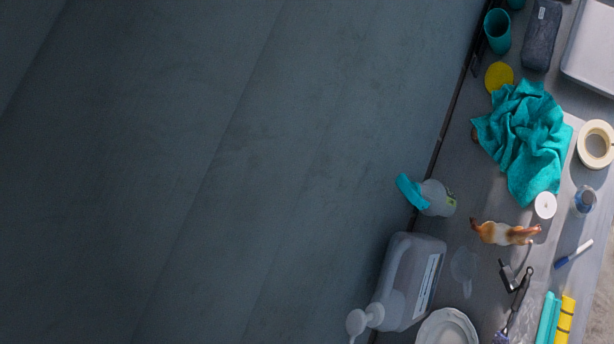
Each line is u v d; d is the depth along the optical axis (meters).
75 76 0.270
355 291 0.785
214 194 0.406
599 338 1.704
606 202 0.981
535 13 1.043
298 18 0.452
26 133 0.254
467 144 1.043
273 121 0.456
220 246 0.430
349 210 0.673
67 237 0.289
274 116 0.455
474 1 1.017
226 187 0.418
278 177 0.486
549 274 0.955
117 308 0.335
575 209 0.870
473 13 1.032
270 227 0.494
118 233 0.321
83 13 0.266
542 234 0.977
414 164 0.920
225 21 0.362
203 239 0.407
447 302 0.961
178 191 0.360
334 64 0.530
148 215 0.340
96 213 0.303
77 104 0.275
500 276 0.939
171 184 0.352
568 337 0.921
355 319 0.639
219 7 0.353
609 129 0.971
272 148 0.465
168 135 0.339
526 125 1.005
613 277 1.753
